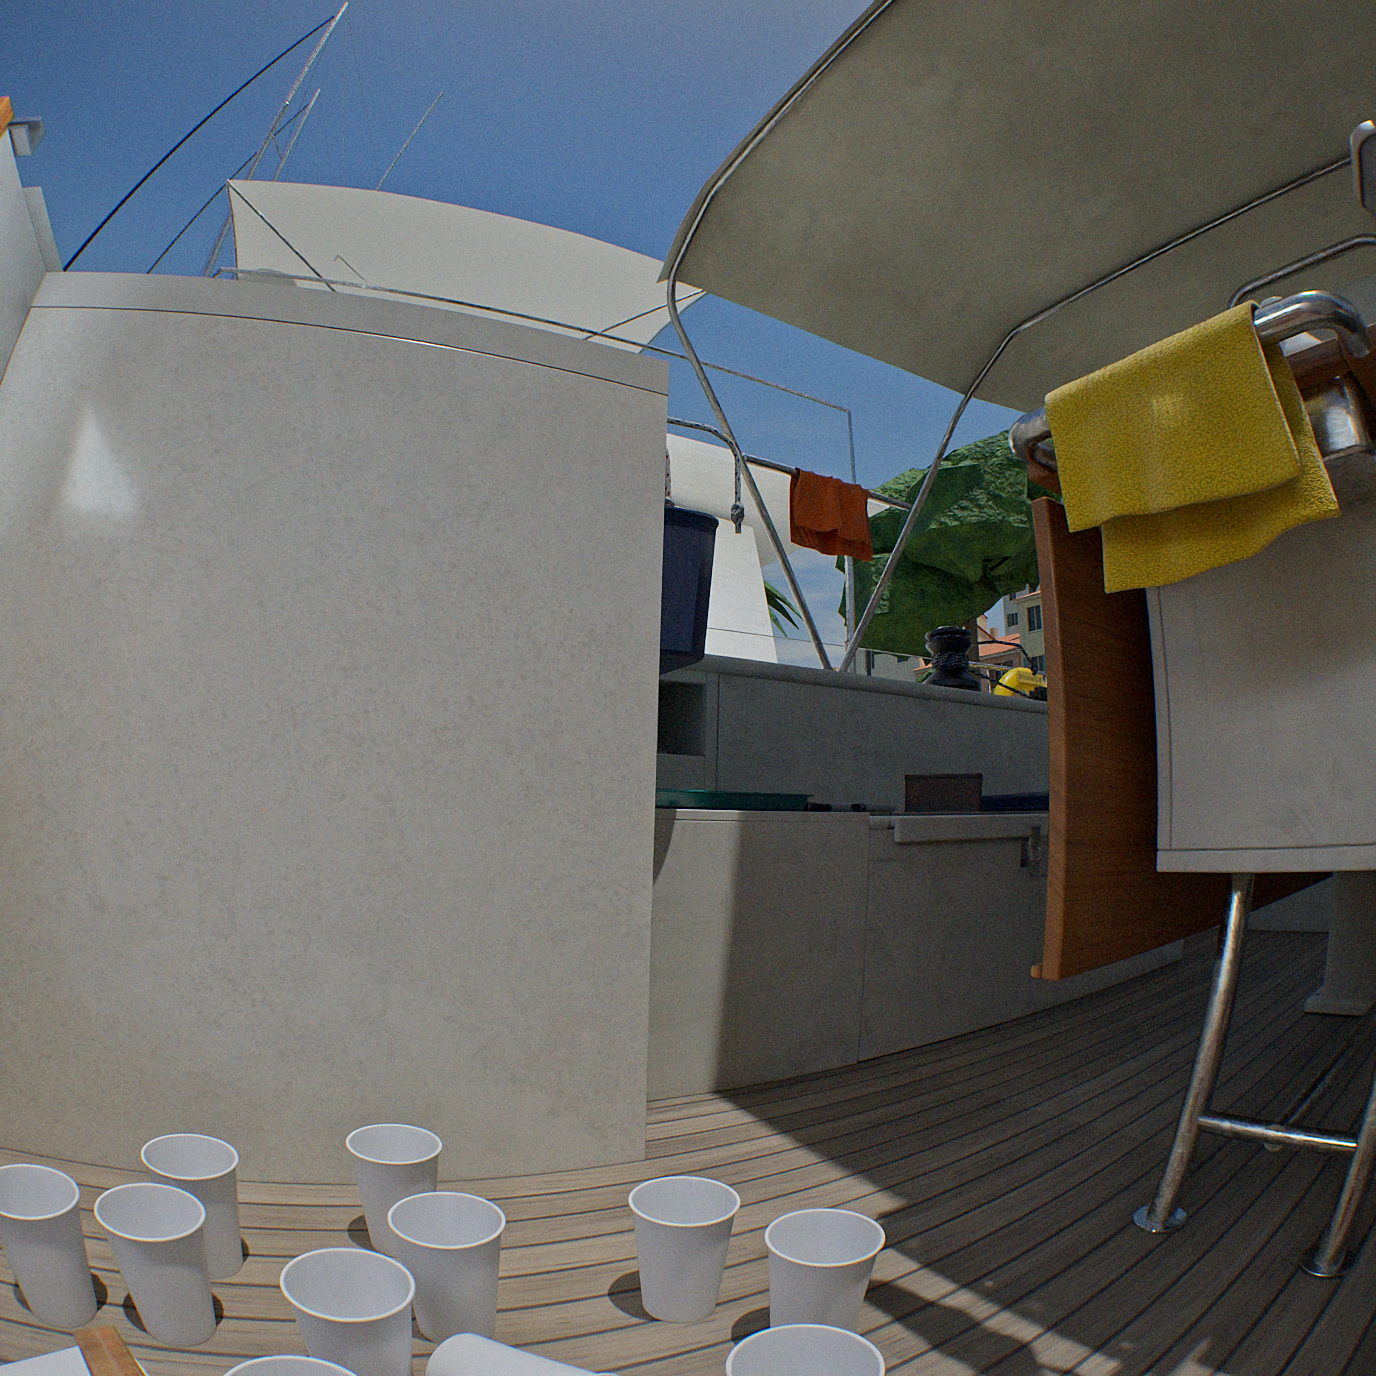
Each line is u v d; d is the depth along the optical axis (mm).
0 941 514
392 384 762
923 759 1927
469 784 757
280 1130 618
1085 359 2376
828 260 1917
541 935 769
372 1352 303
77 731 584
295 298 718
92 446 607
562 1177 723
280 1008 642
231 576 670
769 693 1737
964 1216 601
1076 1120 795
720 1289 508
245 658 670
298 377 715
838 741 1808
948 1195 652
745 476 1983
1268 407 325
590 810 810
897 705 1906
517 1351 341
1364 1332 216
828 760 1789
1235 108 997
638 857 827
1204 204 1370
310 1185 615
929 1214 616
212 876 631
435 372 785
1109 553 471
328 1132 640
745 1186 713
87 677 593
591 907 797
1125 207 1482
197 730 642
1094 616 626
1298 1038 881
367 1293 368
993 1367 354
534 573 813
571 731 811
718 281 1930
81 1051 537
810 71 1245
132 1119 548
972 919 1279
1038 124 1274
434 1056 702
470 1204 479
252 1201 552
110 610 610
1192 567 413
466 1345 343
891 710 1895
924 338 2188
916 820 1221
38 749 562
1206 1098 517
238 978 628
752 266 1915
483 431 804
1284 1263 352
